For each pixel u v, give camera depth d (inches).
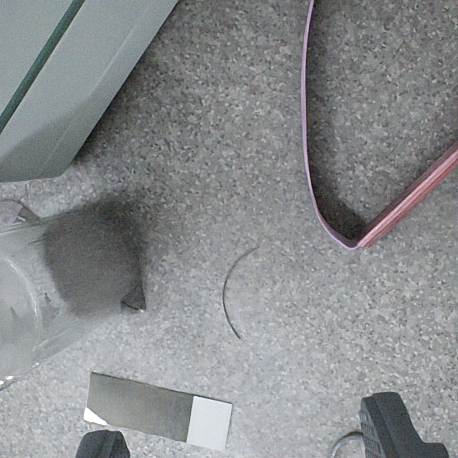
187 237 14.22
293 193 13.77
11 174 11.79
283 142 13.69
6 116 10.17
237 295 14.19
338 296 13.86
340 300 13.86
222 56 13.69
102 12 10.77
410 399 13.86
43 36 9.66
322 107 13.50
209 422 14.54
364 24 13.20
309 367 14.11
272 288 14.05
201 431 14.59
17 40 9.13
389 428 7.44
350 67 13.33
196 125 13.93
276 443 14.41
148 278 14.45
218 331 14.34
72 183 14.48
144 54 13.94
